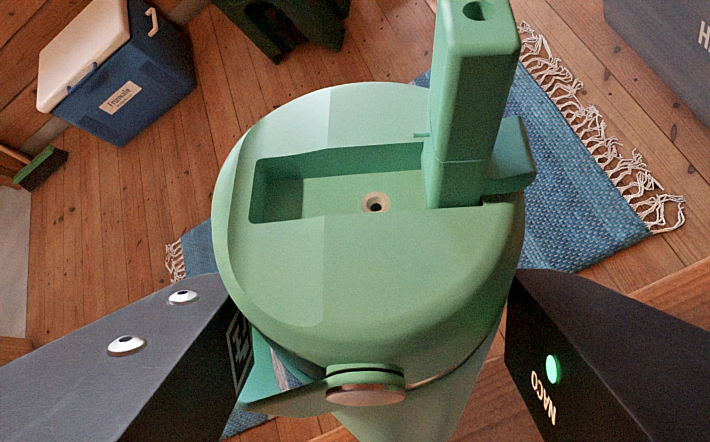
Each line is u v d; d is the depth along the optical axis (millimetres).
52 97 1645
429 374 104
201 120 1730
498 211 91
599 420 67
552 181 1021
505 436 323
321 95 116
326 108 112
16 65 1925
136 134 1902
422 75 1289
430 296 85
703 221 864
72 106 1702
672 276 305
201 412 84
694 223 870
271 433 1166
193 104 1789
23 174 2127
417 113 107
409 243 90
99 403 64
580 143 1017
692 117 930
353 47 1465
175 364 74
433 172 85
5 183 2217
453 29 63
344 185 110
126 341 79
